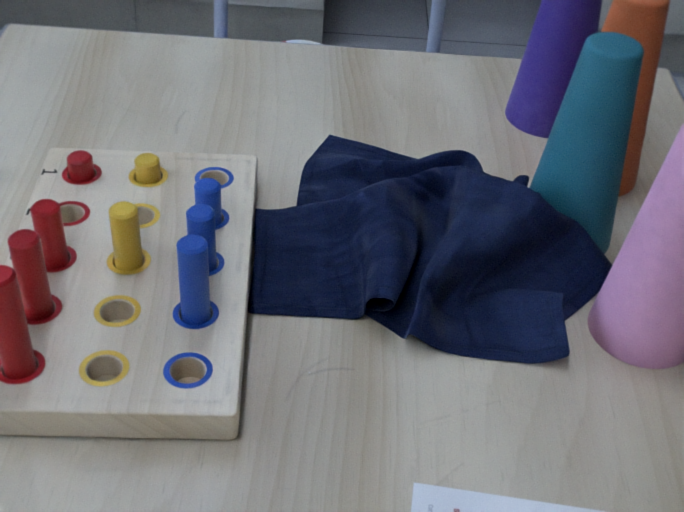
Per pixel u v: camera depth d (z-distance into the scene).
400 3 2.774
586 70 0.652
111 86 0.895
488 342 0.658
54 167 0.744
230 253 0.676
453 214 0.721
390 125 0.871
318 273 0.701
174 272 0.657
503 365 0.644
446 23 2.691
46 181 0.729
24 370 0.573
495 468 0.577
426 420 0.603
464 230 0.686
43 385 0.571
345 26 2.639
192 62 0.939
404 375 0.632
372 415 0.603
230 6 2.438
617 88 0.649
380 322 0.667
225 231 0.695
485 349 0.653
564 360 0.651
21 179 0.774
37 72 0.907
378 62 0.961
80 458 0.564
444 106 0.902
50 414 0.558
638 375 0.644
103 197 0.718
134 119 0.853
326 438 0.587
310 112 0.880
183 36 0.980
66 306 0.625
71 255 0.664
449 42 2.602
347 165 0.794
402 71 0.950
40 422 0.563
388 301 0.668
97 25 2.486
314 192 0.781
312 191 0.782
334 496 0.554
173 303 0.633
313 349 0.645
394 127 0.868
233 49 0.965
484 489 0.564
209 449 0.575
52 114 0.851
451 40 2.612
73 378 0.577
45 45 0.948
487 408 0.614
